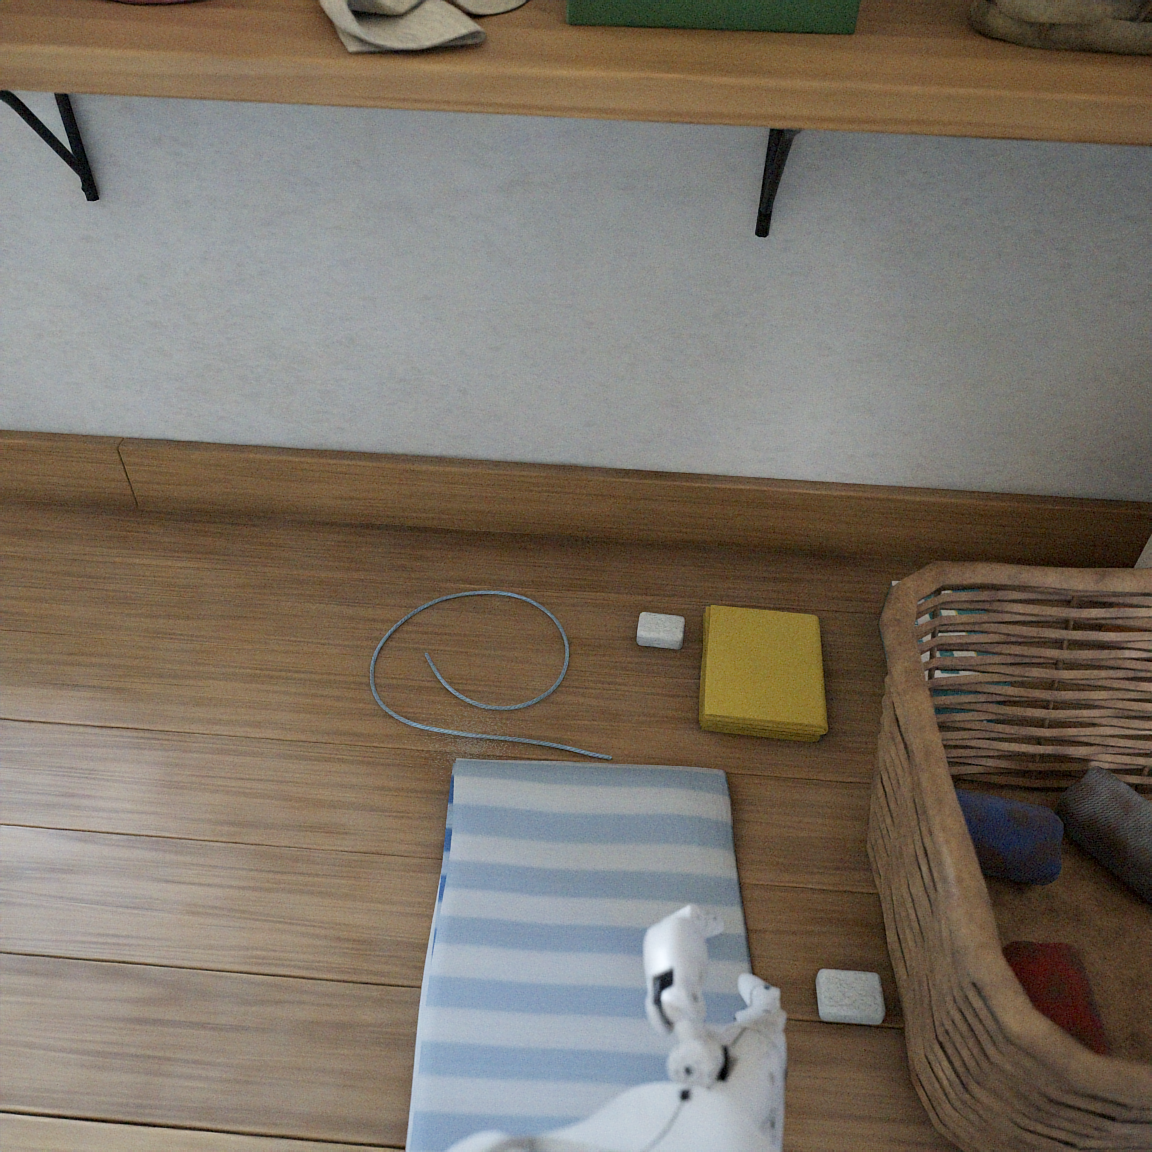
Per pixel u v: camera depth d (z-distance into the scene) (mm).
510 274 791
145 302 831
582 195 745
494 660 827
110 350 865
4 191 776
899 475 891
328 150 736
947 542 912
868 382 831
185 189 764
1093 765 718
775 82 475
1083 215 727
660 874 680
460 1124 563
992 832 649
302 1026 608
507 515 929
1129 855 648
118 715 777
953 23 551
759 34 528
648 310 803
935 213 734
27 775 735
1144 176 706
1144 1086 400
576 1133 312
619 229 760
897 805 617
